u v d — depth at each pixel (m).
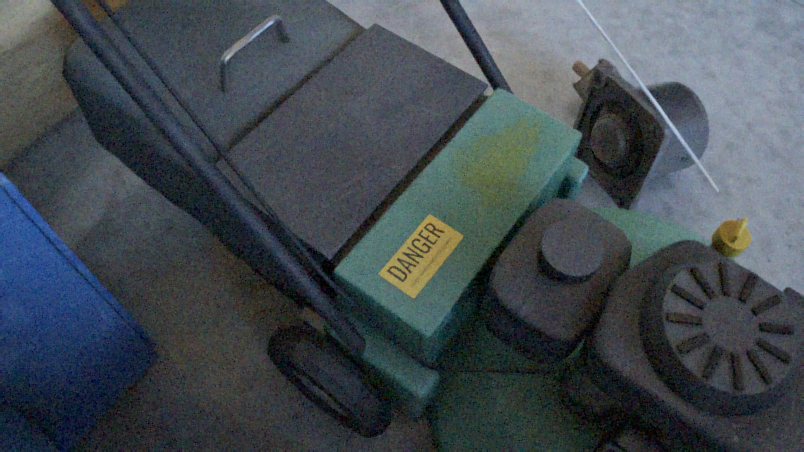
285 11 0.911
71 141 1.160
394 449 0.891
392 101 0.827
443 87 0.842
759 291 0.601
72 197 1.096
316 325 0.867
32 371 0.687
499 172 0.775
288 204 0.741
